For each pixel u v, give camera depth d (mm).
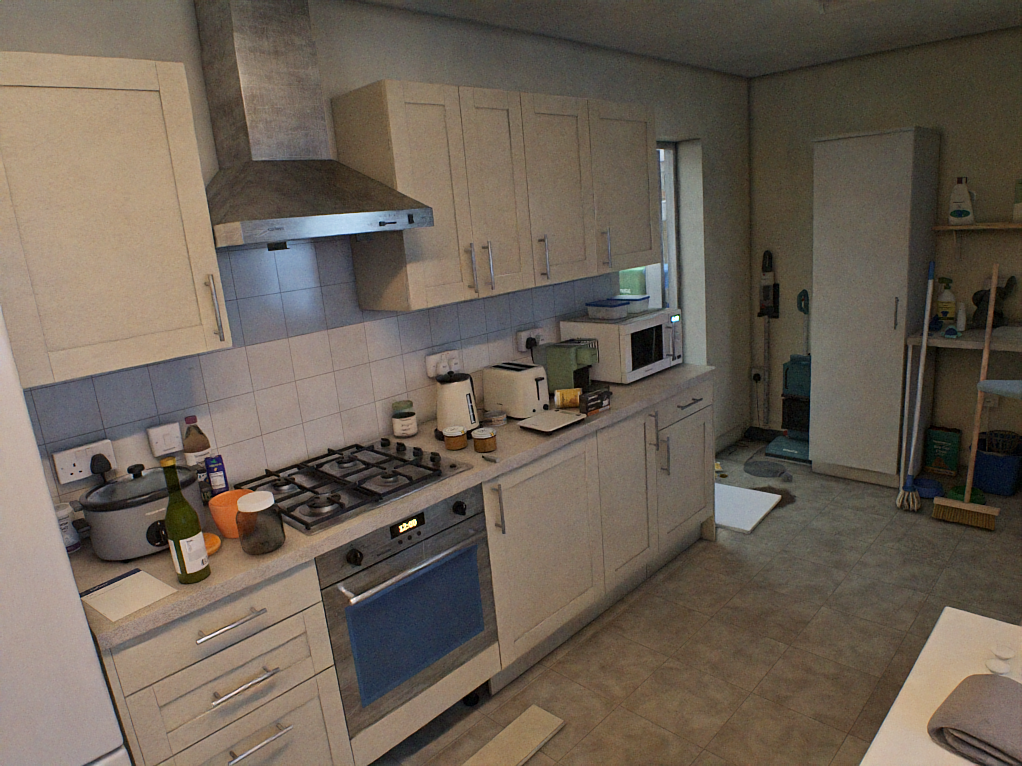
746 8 2701
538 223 2549
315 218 1710
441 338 2674
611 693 2345
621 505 2723
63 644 1210
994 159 3456
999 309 3397
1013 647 1145
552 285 3114
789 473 4086
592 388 2735
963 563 2916
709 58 3606
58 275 1460
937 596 2700
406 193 2102
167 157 1596
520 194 2463
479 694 2401
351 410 2411
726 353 4451
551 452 2354
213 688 1562
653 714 2224
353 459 2181
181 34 1861
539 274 2585
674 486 3015
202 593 1492
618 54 3287
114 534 1619
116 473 1869
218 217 1704
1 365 1093
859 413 3732
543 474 2347
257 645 1627
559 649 2618
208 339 1713
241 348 2094
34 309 1429
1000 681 998
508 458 2168
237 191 1727
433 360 2614
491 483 2155
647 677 2409
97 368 1533
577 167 2685
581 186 2710
